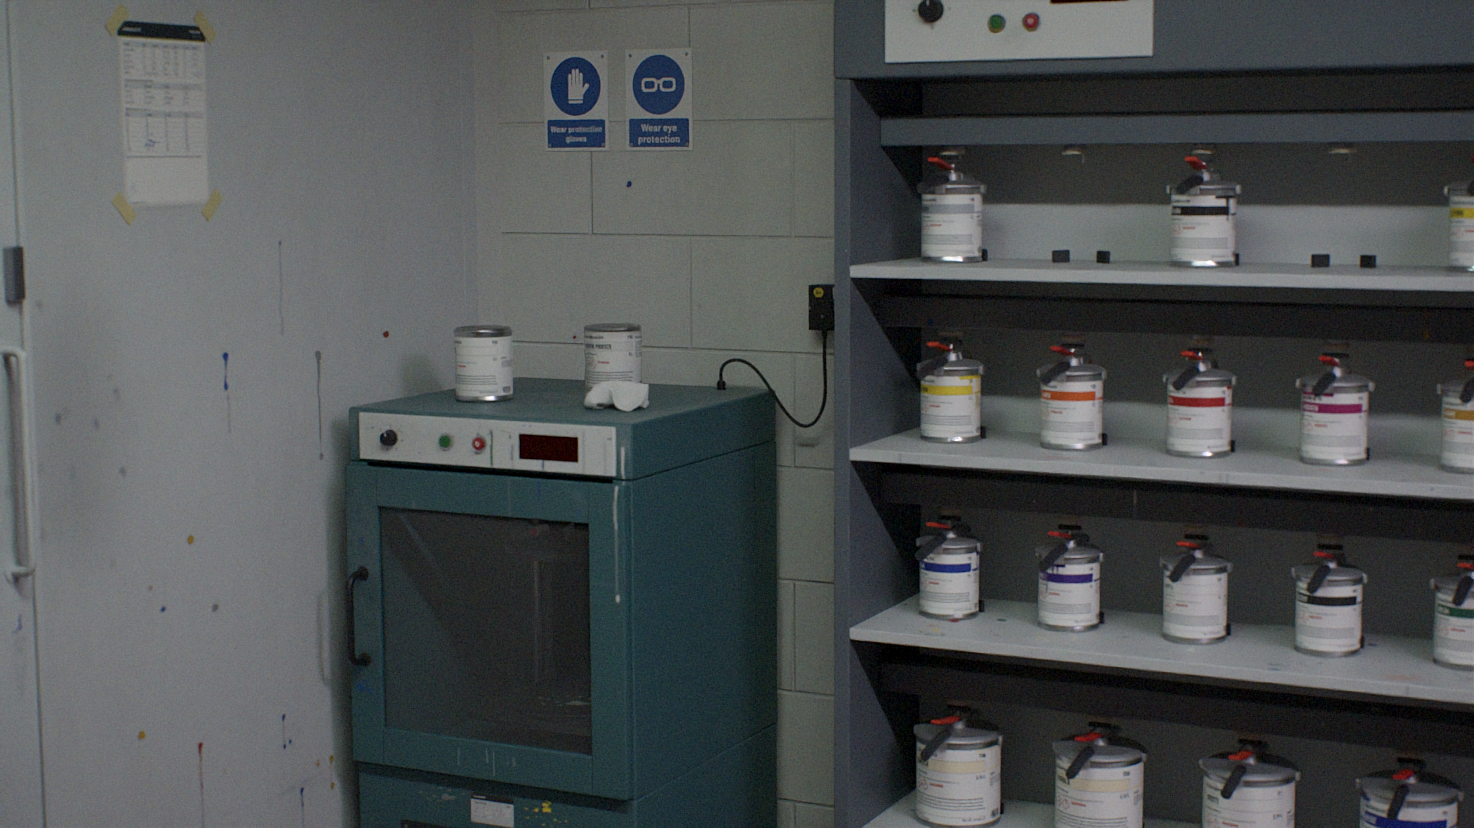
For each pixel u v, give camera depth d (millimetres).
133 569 3474
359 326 3992
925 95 3951
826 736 4210
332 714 3976
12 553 3235
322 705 3947
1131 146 3791
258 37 3690
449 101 4222
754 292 4172
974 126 3699
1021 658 3991
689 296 4237
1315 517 3513
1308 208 3666
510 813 3812
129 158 3418
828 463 4142
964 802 3825
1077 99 3825
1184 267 3559
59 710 3339
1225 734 3834
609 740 3677
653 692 3732
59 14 3267
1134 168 3793
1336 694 3737
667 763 3793
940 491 3803
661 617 3745
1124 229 3813
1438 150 3561
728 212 4178
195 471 3599
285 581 3831
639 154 4251
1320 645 3525
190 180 3551
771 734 4184
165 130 3490
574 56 4289
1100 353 3858
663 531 3736
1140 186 3791
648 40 4214
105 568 3416
